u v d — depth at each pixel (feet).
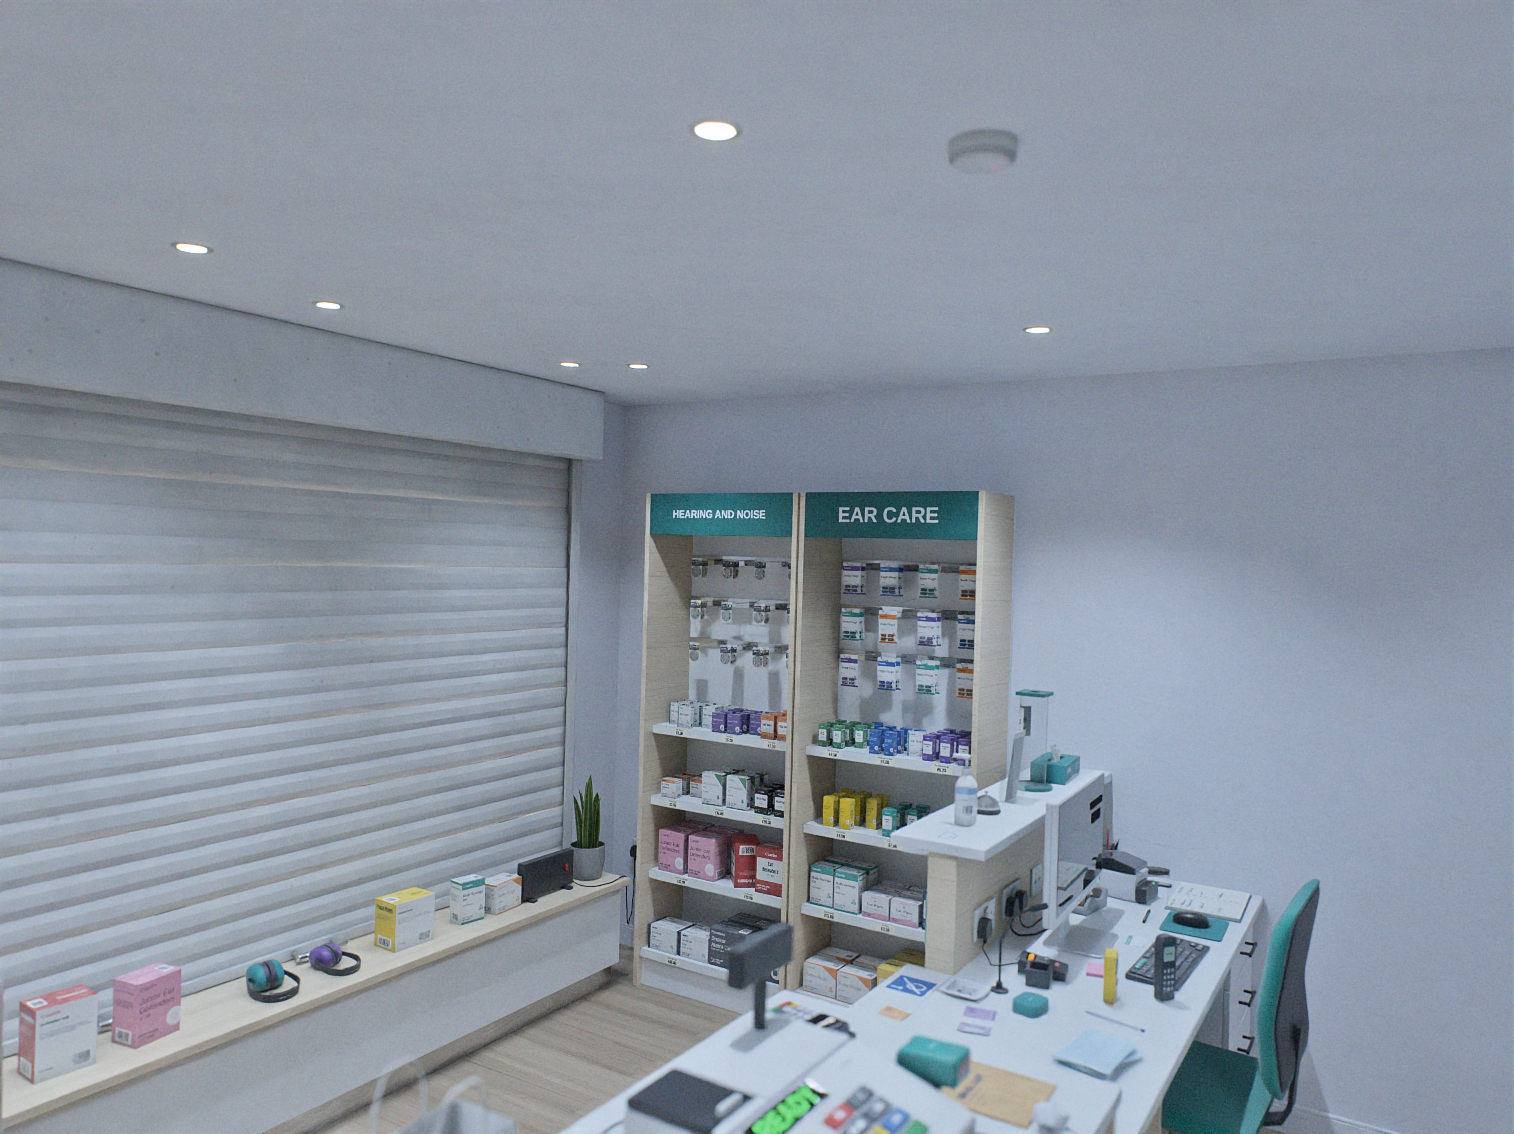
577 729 15.584
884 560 13.822
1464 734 10.585
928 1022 8.124
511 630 14.225
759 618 14.399
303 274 8.874
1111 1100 5.984
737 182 6.372
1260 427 11.570
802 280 8.580
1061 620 12.701
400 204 6.975
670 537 14.990
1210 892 11.453
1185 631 11.962
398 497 12.683
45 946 9.481
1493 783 10.460
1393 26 4.378
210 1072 9.752
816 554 13.567
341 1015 10.903
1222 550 11.764
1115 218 6.847
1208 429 11.848
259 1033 10.145
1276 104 5.124
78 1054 9.012
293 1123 10.633
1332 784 11.188
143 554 10.200
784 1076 4.855
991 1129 5.636
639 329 10.645
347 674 12.072
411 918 11.882
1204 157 5.799
